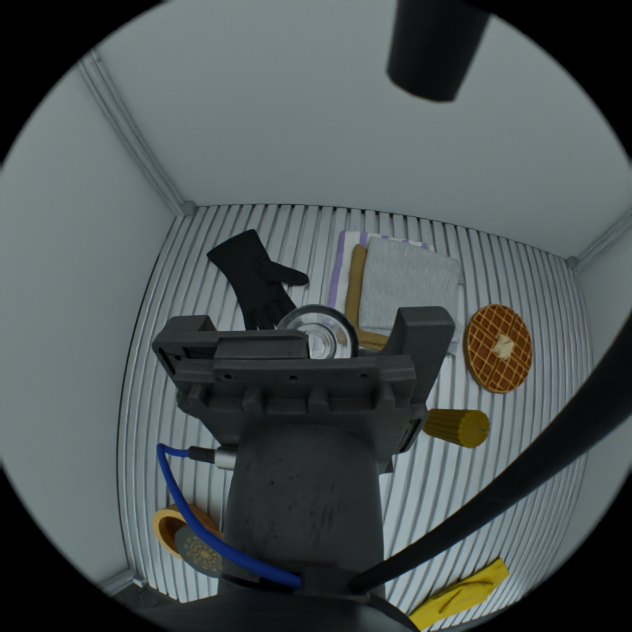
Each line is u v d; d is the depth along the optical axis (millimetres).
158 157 388
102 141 252
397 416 75
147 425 400
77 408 287
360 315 406
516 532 270
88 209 282
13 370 153
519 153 266
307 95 275
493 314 412
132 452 376
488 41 111
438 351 90
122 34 94
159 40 138
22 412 157
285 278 462
